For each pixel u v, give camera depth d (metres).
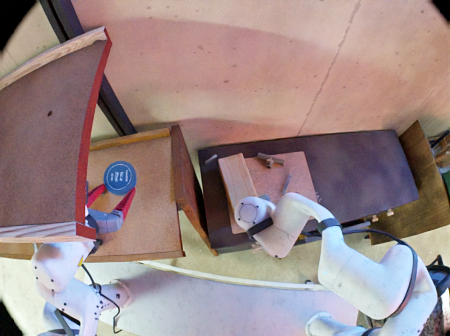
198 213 0.860
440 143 1.077
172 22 0.391
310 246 1.552
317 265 1.503
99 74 0.308
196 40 0.450
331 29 0.449
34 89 0.290
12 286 1.237
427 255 1.506
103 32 0.310
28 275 1.314
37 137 0.254
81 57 0.312
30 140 0.252
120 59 0.445
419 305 0.274
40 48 0.319
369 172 0.902
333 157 0.919
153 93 0.584
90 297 0.301
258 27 0.439
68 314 0.277
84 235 0.229
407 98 0.748
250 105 0.716
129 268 0.807
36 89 0.290
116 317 0.726
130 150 0.668
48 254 0.252
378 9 0.371
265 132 0.890
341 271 0.339
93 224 0.375
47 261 0.242
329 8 0.388
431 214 0.854
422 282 0.293
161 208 0.610
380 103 0.777
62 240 0.234
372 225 1.417
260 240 0.481
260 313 0.768
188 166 0.791
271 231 0.472
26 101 0.281
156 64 0.491
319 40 0.484
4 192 0.221
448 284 0.634
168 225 0.595
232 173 0.780
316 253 1.534
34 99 0.281
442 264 0.835
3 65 0.293
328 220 0.404
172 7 0.356
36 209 0.217
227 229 0.804
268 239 0.471
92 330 0.286
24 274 1.309
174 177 0.634
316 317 0.751
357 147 0.943
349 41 0.484
